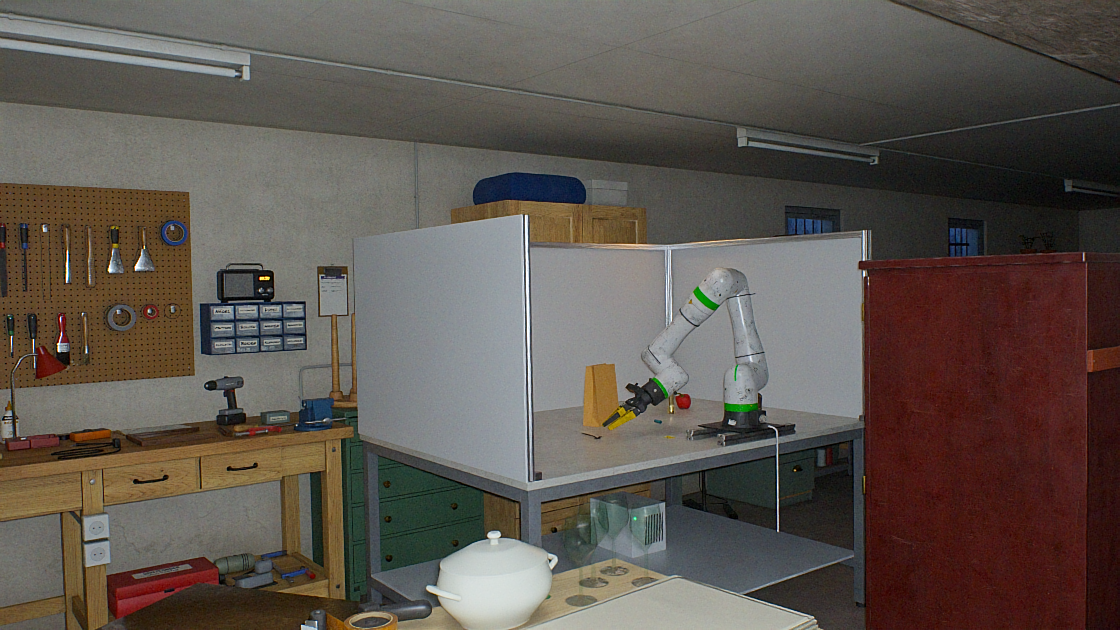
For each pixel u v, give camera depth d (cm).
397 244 344.3
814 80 349.4
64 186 370.0
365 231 459.9
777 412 420.0
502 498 459.8
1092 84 362.5
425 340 328.0
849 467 659.6
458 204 495.2
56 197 368.2
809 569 374.4
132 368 387.8
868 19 269.4
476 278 297.0
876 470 286.5
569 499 472.9
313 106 380.7
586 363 457.8
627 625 165.5
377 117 407.8
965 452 262.4
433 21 264.1
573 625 166.0
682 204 608.2
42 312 365.5
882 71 336.0
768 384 437.6
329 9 250.7
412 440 339.4
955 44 299.0
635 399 364.3
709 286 353.7
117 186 385.2
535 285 437.4
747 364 355.0
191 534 406.6
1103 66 227.6
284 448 371.2
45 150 367.5
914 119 436.0
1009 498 252.3
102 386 382.4
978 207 874.1
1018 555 250.7
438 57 305.1
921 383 273.0
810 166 604.4
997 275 253.1
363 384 374.8
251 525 424.1
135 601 341.4
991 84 360.5
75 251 373.0
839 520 537.2
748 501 584.6
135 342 388.4
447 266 312.8
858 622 374.0
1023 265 247.1
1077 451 237.2
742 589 351.3
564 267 448.3
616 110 402.4
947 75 343.9
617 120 426.5
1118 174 676.1
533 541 280.1
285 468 371.6
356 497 407.5
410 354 338.3
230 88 344.0
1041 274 243.3
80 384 376.9
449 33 276.9
